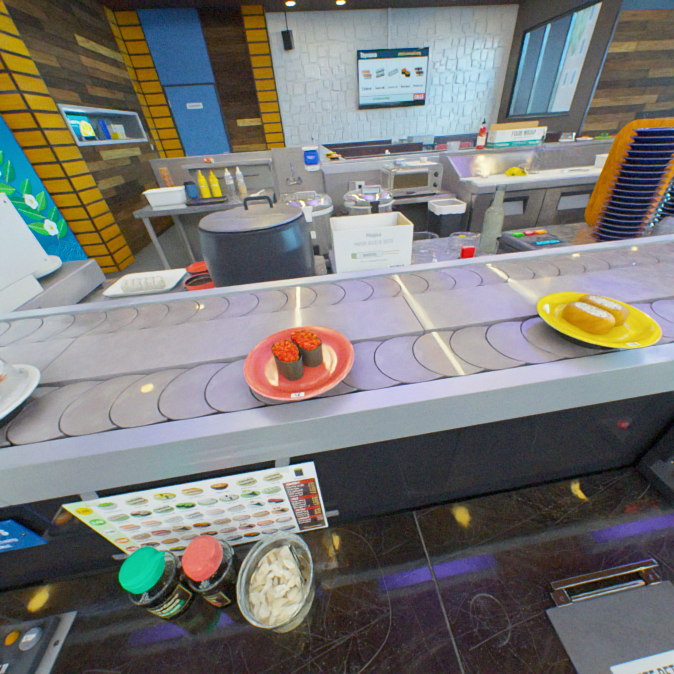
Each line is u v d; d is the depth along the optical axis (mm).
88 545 461
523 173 2359
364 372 402
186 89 4982
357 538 516
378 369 411
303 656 404
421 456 461
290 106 5586
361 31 5136
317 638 418
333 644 412
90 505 384
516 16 5354
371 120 5912
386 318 503
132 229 4154
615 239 1081
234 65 4909
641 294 519
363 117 5854
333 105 5671
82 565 495
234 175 2573
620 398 416
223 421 342
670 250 677
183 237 2738
